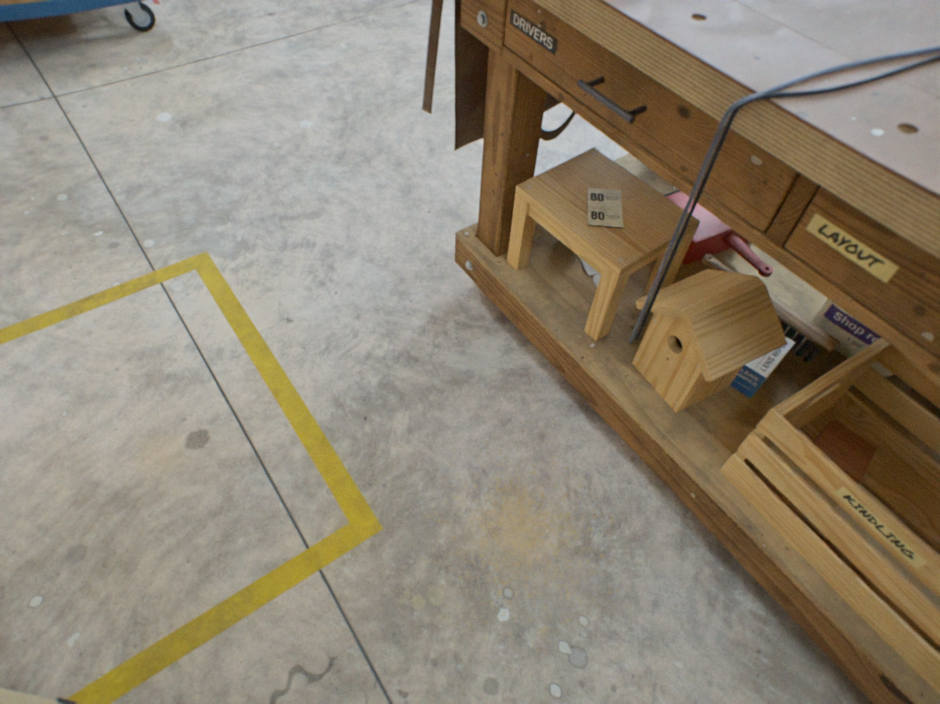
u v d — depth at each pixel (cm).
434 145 201.7
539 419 141.0
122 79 216.6
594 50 89.0
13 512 124.3
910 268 66.4
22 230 171.0
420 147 200.8
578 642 113.4
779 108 65.0
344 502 127.4
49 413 137.7
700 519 120.1
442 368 148.6
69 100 207.7
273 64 226.5
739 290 110.4
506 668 110.4
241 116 206.7
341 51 233.8
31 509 124.7
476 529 125.0
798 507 102.7
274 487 129.4
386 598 116.6
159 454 132.6
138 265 165.0
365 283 164.4
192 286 161.3
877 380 113.6
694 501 119.0
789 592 107.8
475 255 149.2
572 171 132.8
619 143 93.0
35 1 208.0
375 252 171.5
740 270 148.0
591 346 132.7
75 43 228.3
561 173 132.2
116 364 146.0
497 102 120.4
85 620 112.9
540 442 137.4
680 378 117.7
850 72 68.9
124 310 155.7
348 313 157.9
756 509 111.9
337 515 125.8
